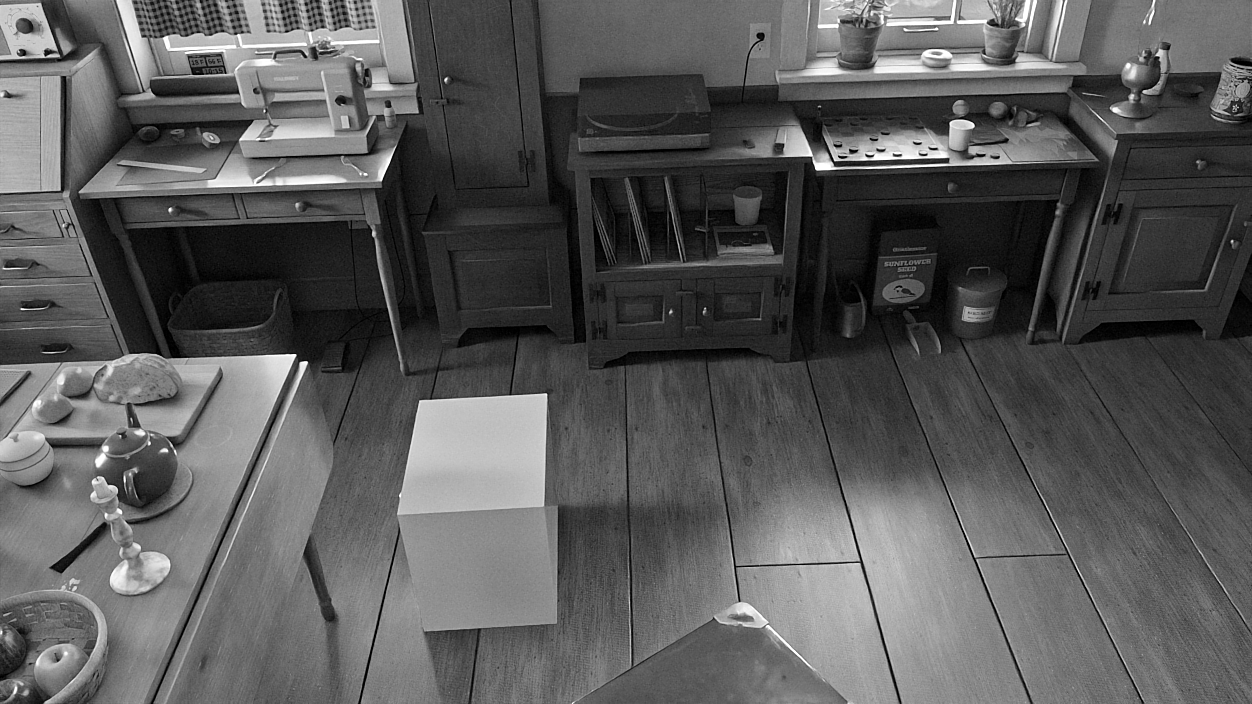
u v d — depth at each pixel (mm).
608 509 2910
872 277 3640
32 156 2976
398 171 3406
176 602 1680
